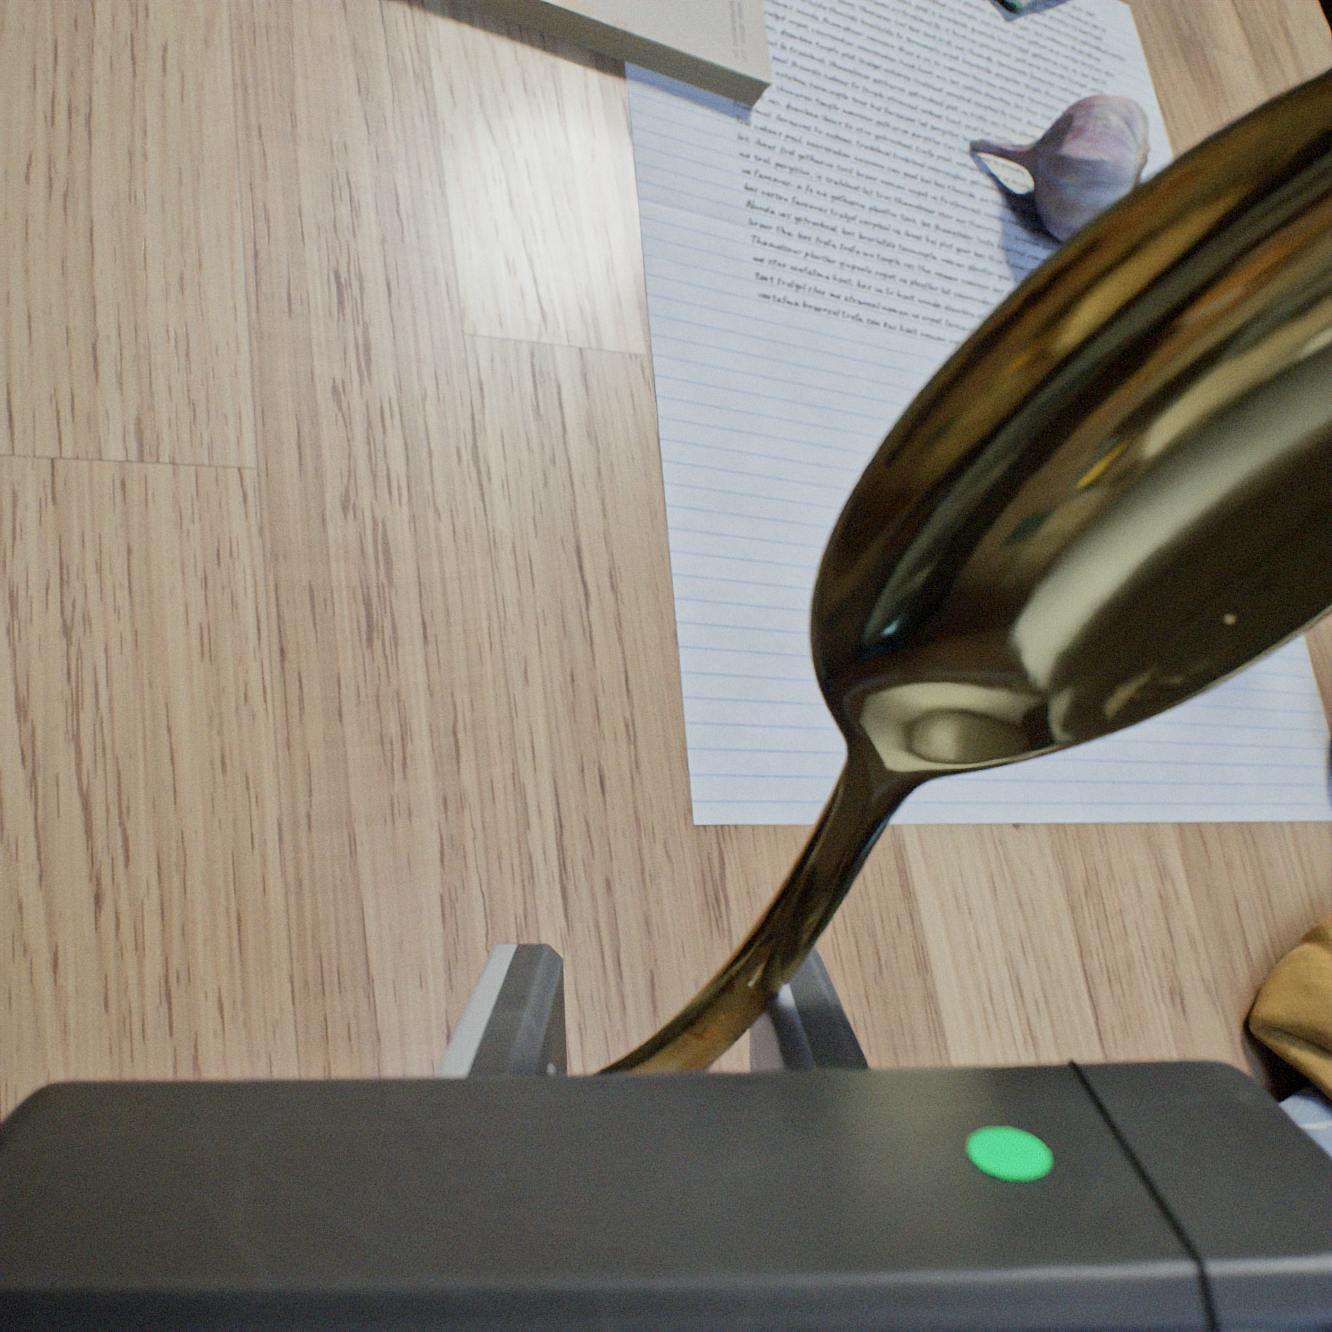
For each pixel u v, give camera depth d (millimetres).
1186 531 107
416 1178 71
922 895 333
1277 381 96
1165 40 566
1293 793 423
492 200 343
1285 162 79
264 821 258
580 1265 63
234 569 273
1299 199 82
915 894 332
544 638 304
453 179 339
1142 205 78
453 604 296
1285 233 85
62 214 282
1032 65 502
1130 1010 355
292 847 259
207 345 288
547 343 335
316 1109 79
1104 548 109
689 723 316
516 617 303
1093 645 114
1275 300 91
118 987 235
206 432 281
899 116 446
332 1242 66
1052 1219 66
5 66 287
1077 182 429
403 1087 82
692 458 345
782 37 429
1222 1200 67
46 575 254
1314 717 444
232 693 264
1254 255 87
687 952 294
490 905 275
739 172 395
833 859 117
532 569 309
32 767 241
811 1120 77
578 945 282
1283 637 106
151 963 239
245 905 251
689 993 291
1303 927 403
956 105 465
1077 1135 74
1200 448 102
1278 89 607
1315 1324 60
